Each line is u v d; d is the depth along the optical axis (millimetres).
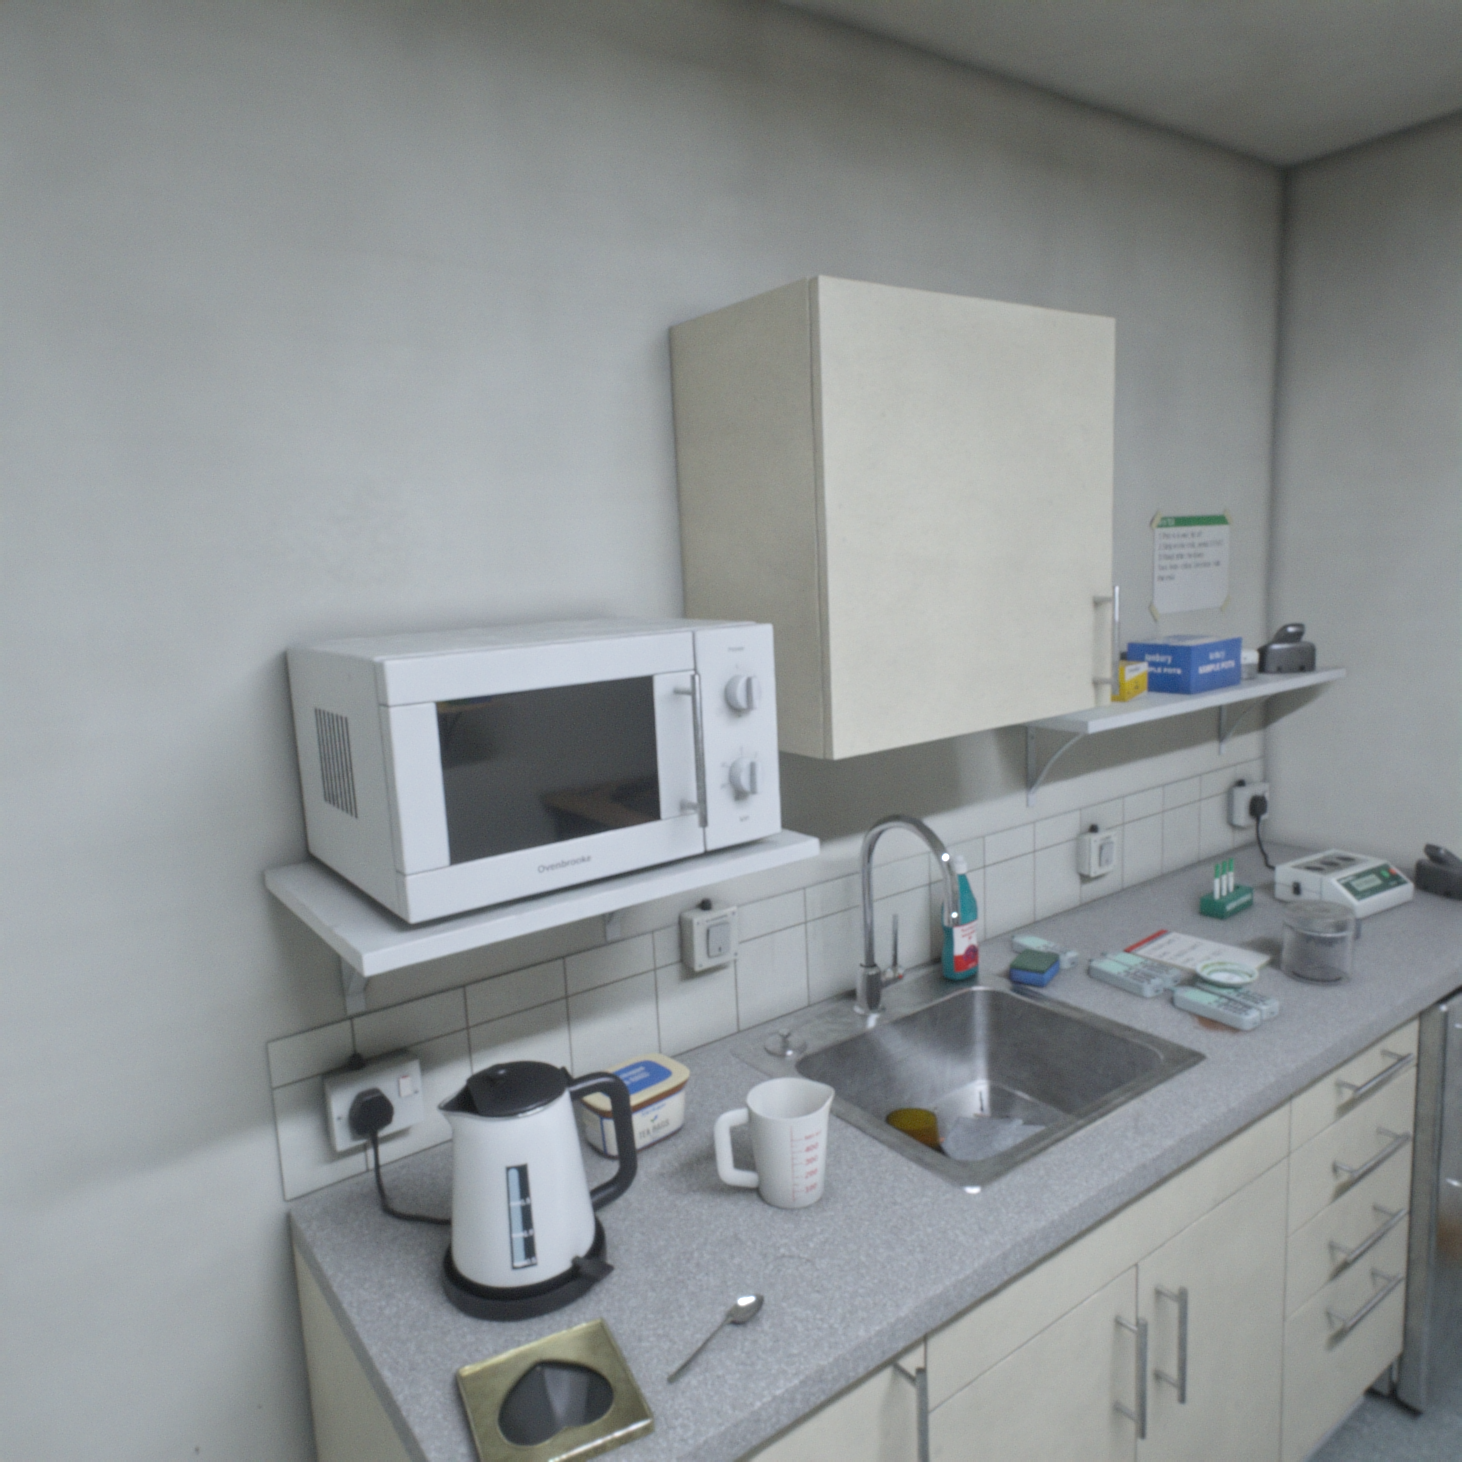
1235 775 2611
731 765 1235
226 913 1277
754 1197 1314
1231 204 2359
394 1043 1412
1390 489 2380
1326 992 1817
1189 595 2418
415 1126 1442
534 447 1449
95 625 1168
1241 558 2535
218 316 1209
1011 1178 1328
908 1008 1821
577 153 1443
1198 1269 1541
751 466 1439
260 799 1287
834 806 1843
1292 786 2641
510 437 1427
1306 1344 1778
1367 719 2481
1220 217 2340
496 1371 1039
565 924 1552
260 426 1245
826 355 1309
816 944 1844
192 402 1202
